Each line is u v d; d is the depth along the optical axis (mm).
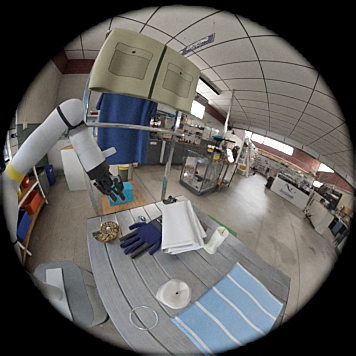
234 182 3414
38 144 65
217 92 2421
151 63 199
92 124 229
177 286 142
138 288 149
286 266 540
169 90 312
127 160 760
